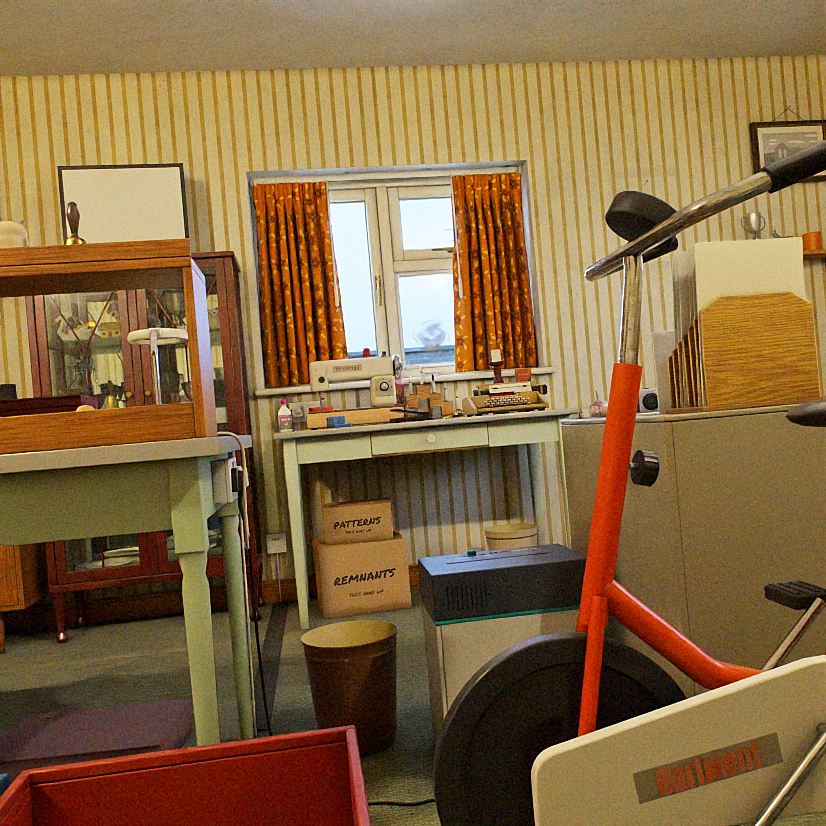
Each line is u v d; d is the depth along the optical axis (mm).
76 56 3290
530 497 3682
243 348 3464
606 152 3752
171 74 3499
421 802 1541
